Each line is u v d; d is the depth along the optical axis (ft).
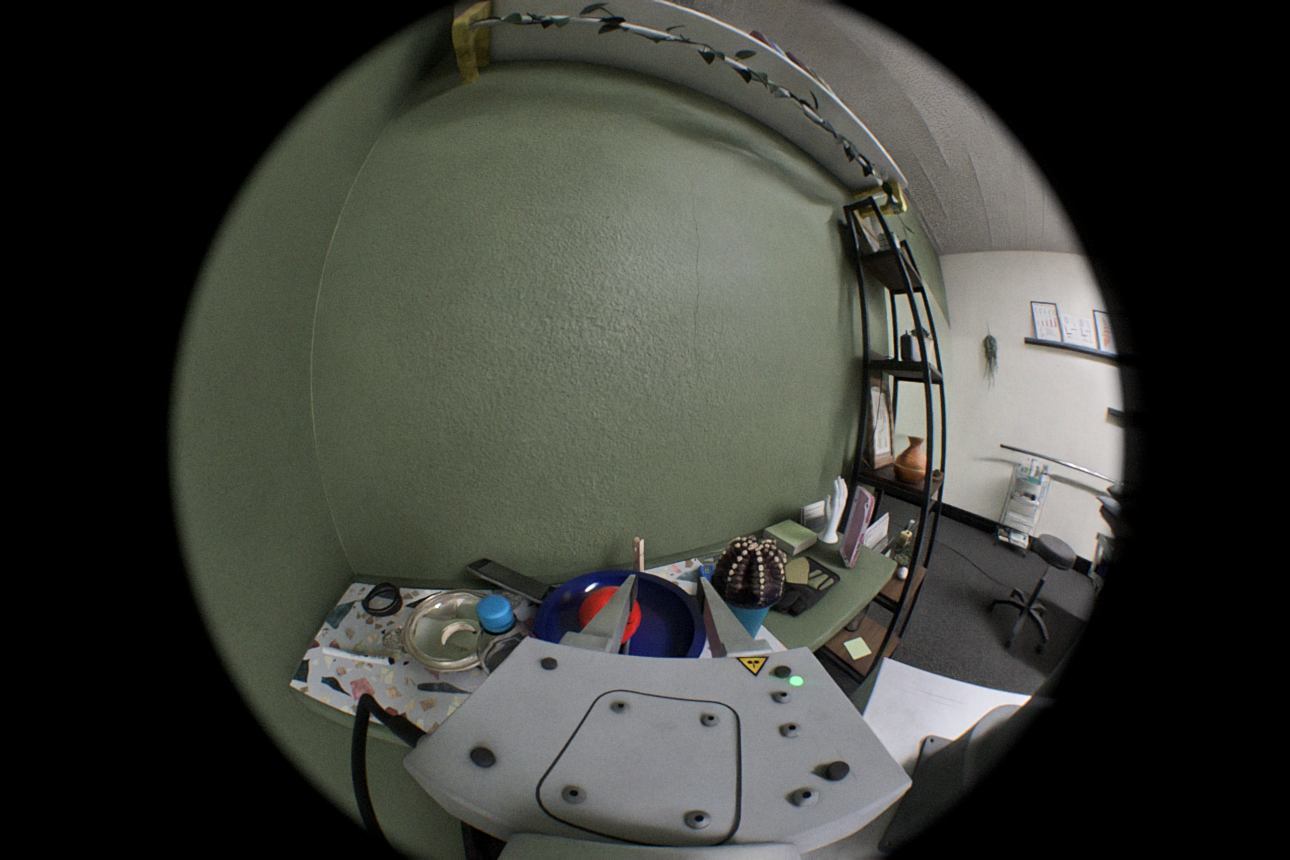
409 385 0.936
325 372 0.695
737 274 1.424
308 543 0.552
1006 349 2.648
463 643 0.751
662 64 0.659
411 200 0.669
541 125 0.780
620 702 0.182
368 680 0.363
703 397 1.491
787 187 1.438
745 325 1.507
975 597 1.945
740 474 1.698
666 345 1.356
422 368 0.948
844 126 0.842
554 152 0.882
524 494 1.240
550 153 0.877
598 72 0.683
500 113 0.641
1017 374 2.404
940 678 0.291
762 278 1.494
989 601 1.595
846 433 2.142
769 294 1.535
